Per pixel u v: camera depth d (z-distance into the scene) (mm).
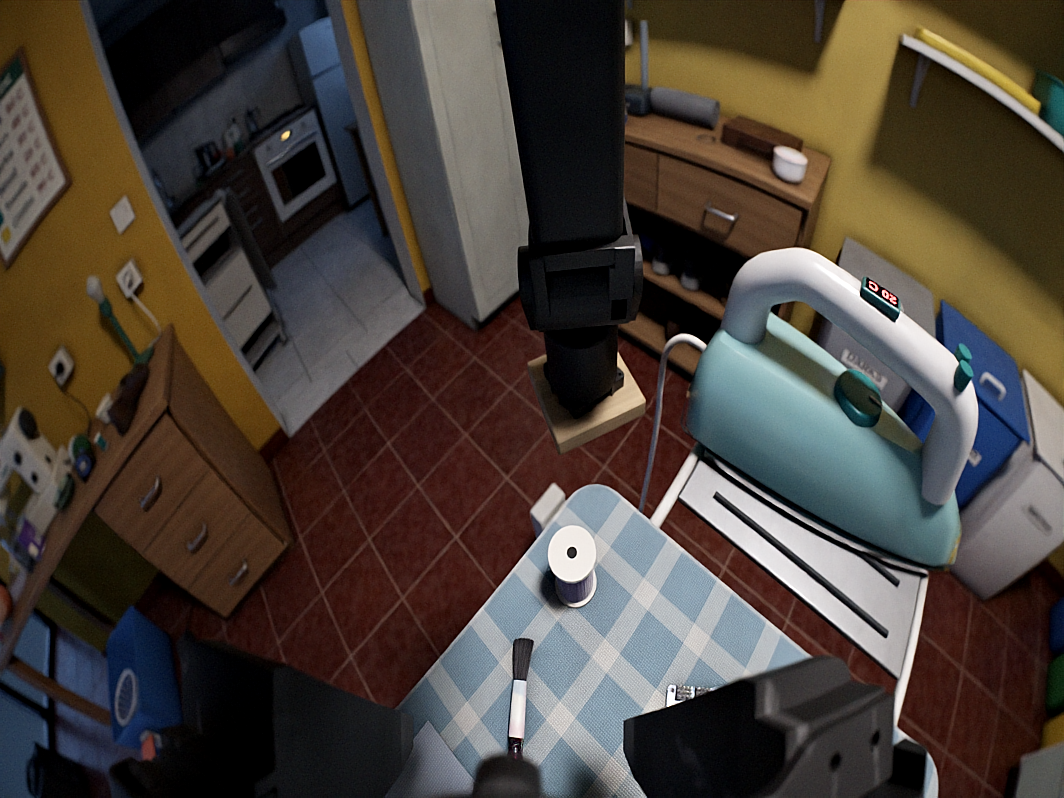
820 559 242
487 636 244
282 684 57
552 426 313
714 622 228
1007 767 404
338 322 2083
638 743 104
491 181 1448
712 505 284
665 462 1315
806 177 837
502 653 236
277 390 1836
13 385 438
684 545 1143
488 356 1721
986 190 546
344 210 3120
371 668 1031
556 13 112
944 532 182
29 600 355
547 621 245
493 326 1832
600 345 275
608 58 125
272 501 1305
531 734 206
